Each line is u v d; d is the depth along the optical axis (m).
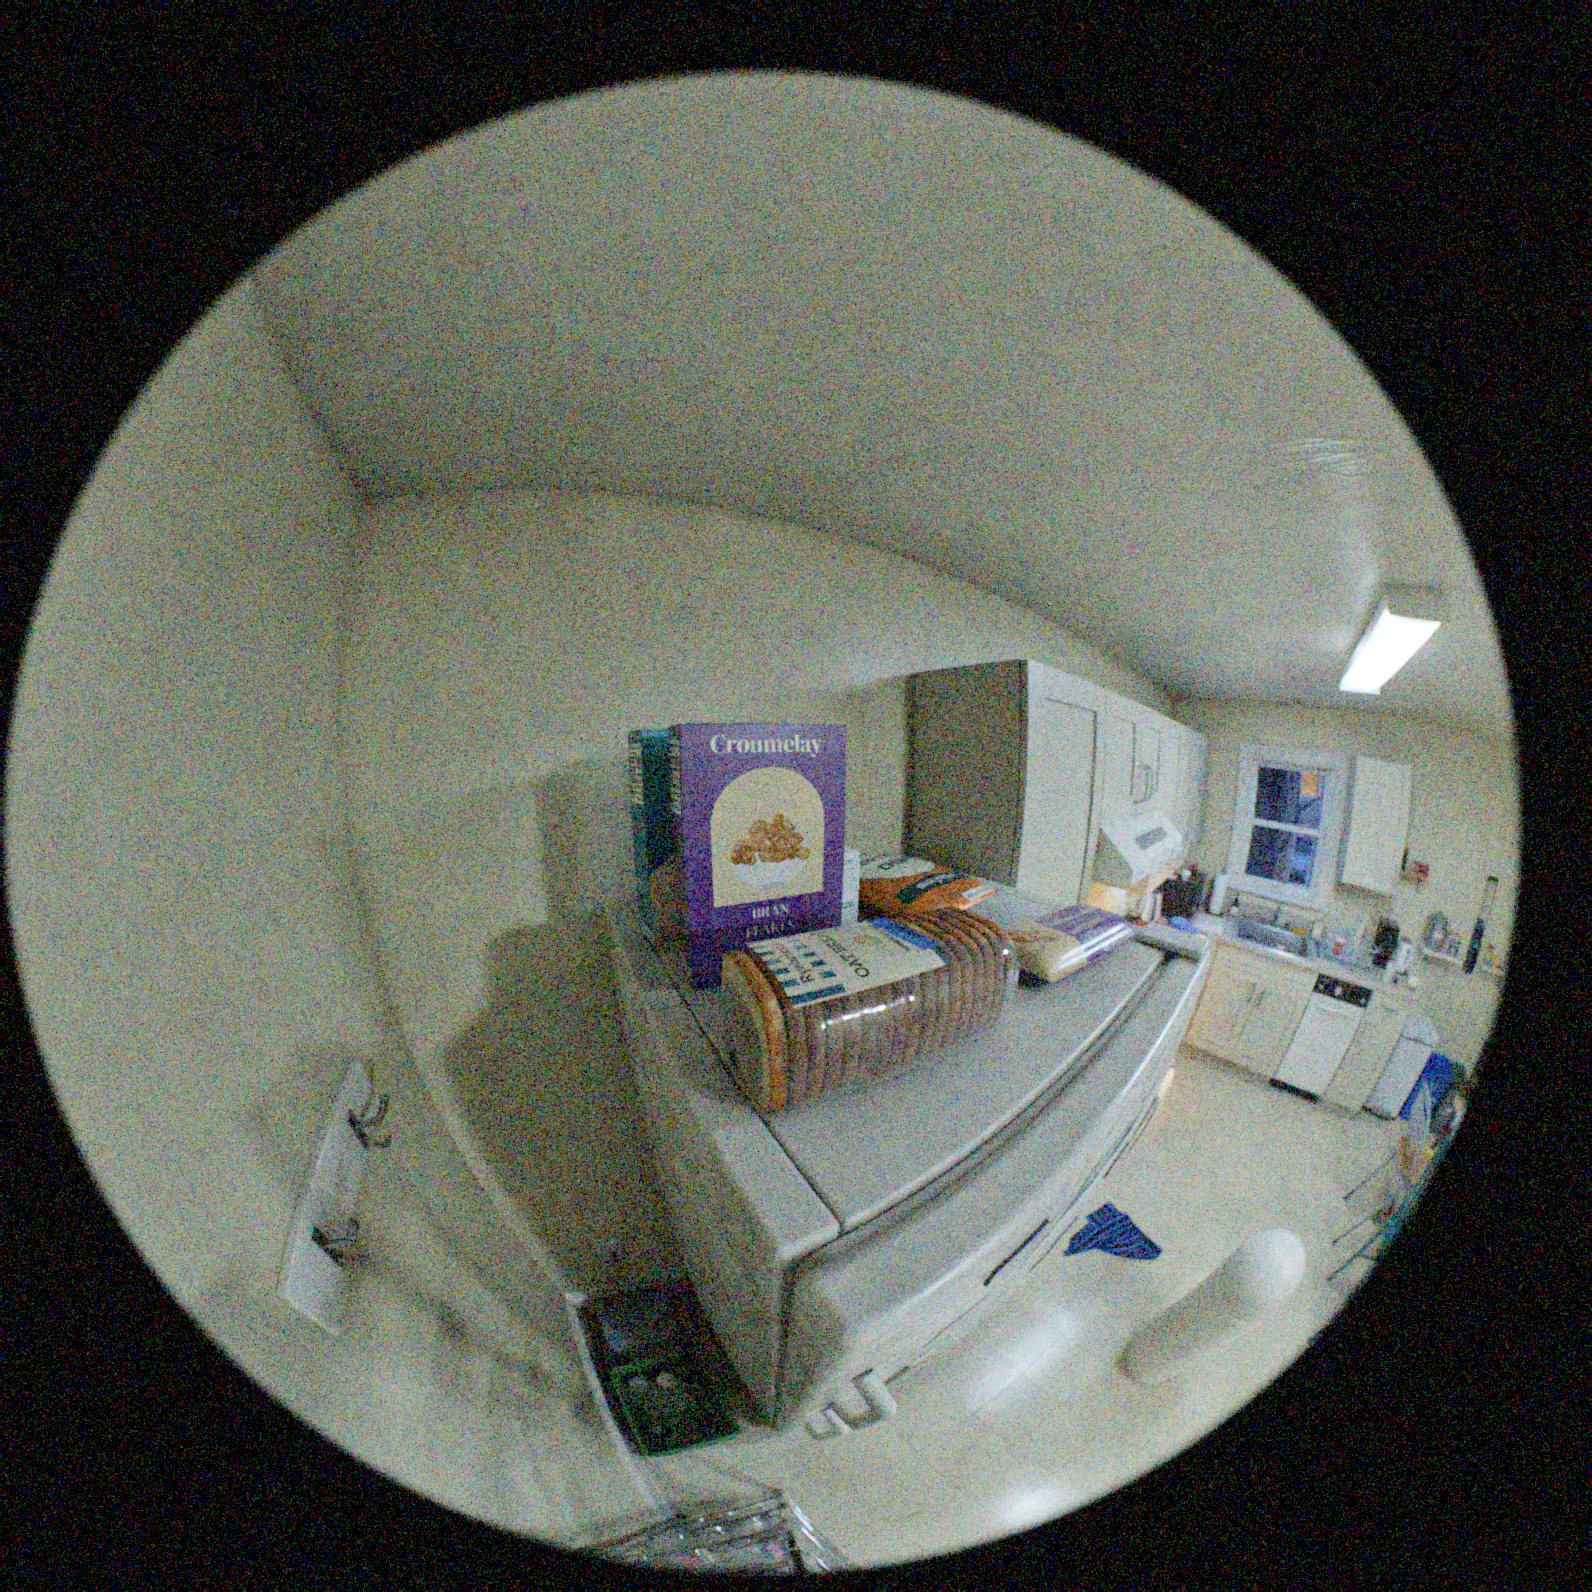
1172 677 1.747
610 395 0.382
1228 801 1.995
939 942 0.317
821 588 0.867
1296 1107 0.928
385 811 0.567
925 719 0.997
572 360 0.301
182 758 0.158
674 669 0.761
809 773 0.473
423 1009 0.627
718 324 0.277
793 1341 0.162
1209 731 2.077
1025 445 0.439
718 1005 0.433
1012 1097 0.270
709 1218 0.319
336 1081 0.341
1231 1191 0.775
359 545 0.453
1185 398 0.200
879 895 0.631
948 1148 0.234
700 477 0.621
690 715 0.789
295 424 0.170
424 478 0.445
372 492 0.420
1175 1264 0.617
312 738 0.417
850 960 0.299
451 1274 0.358
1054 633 1.323
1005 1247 0.166
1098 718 0.916
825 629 0.887
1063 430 0.375
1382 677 0.414
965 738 0.896
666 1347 0.769
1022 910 0.650
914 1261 0.154
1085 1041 0.316
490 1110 0.702
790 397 0.415
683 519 0.712
